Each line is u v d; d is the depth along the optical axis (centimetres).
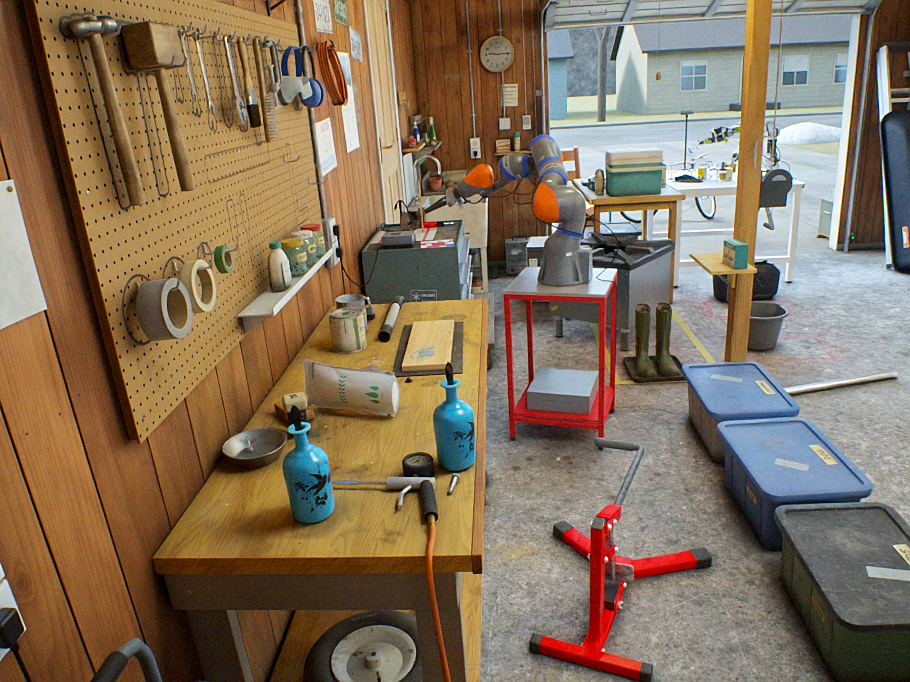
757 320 411.4
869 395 356.6
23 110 95.3
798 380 380.6
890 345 417.1
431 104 614.3
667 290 464.2
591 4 539.3
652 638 213.2
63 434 102.0
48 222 100.5
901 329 440.6
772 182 324.4
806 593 207.1
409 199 522.2
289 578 125.1
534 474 310.0
